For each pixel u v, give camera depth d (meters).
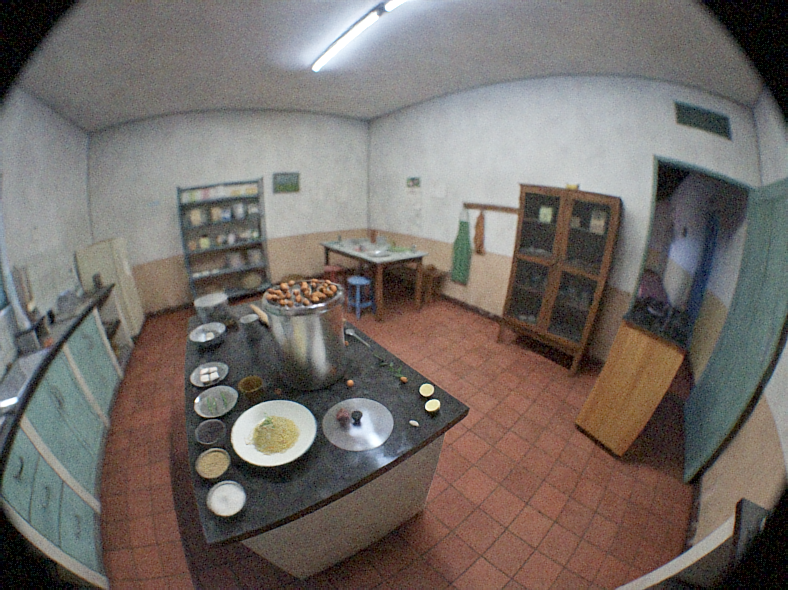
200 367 0.817
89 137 1.340
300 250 4.074
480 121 2.428
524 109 1.979
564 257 1.821
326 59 1.676
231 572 0.591
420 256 2.969
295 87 2.328
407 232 3.922
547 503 0.967
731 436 0.449
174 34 0.709
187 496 0.896
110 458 0.872
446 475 1.233
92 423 0.885
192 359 0.873
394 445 0.603
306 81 2.206
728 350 0.761
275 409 0.659
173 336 2.444
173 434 1.264
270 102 2.666
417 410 0.721
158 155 2.204
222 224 3.160
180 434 1.282
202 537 0.709
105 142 1.567
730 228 1.015
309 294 0.741
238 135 2.810
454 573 0.704
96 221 1.886
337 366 0.808
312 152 3.588
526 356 2.324
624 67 0.918
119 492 0.700
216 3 0.598
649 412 0.913
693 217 2.508
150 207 2.392
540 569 0.628
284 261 3.964
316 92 2.566
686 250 2.917
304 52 1.566
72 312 1.068
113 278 1.859
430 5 0.954
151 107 1.649
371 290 3.039
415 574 0.715
